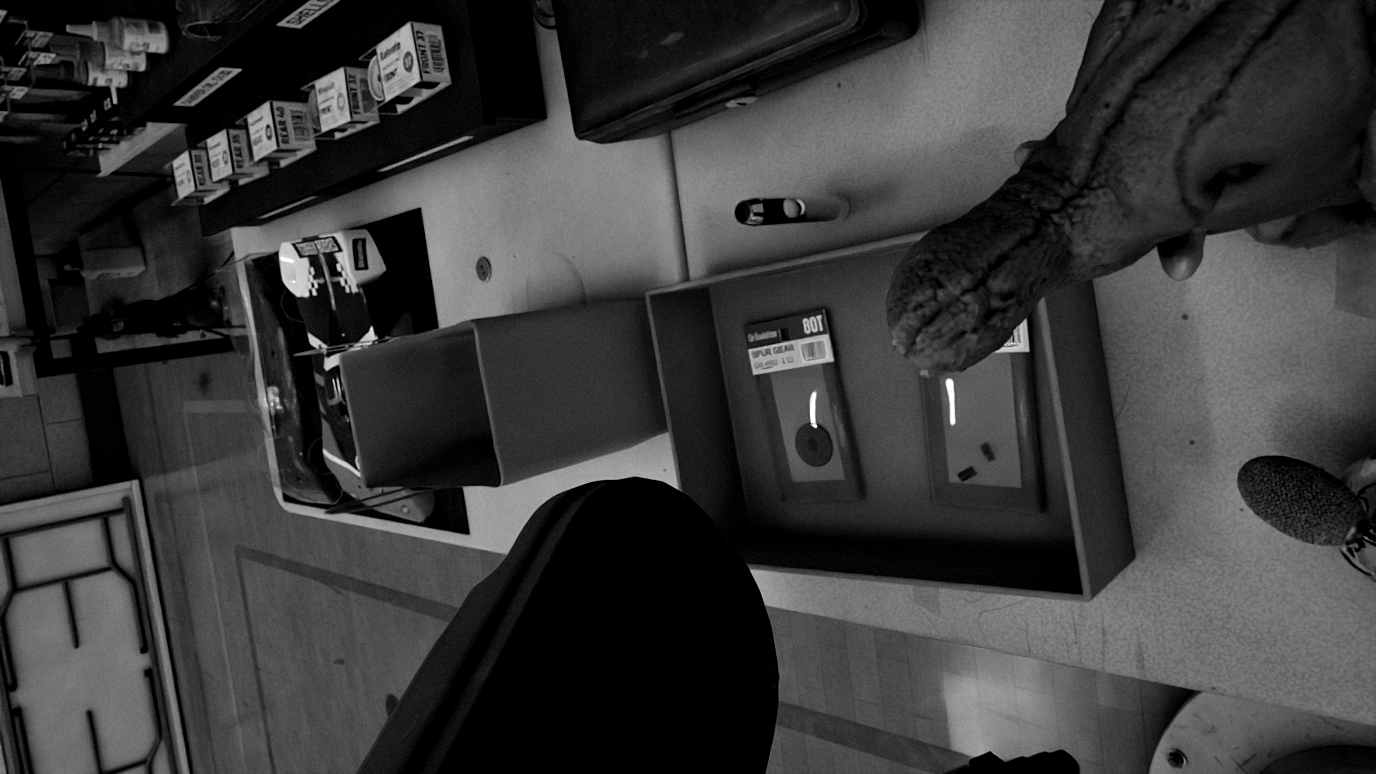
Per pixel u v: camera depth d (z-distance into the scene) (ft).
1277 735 3.538
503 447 1.964
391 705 9.418
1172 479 1.569
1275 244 1.360
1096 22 0.951
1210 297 1.489
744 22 1.738
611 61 2.006
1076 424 1.496
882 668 4.999
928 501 1.896
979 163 1.729
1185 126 0.861
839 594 2.110
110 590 14.568
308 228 3.783
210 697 13.835
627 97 1.987
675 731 0.306
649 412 2.293
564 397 2.097
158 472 14.073
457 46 2.445
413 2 2.563
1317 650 1.454
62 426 14.603
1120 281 1.582
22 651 13.922
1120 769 4.149
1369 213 1.208
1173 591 1.594
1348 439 1.385
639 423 2.256
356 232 3.135
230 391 11.400
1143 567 1.624
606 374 2.196
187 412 12.688
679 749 0.304
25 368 6.581
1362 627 1.407
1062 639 1.748
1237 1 0.823
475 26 2.403
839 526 2.066
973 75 1.713
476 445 2.684
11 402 14.137
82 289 12.709
